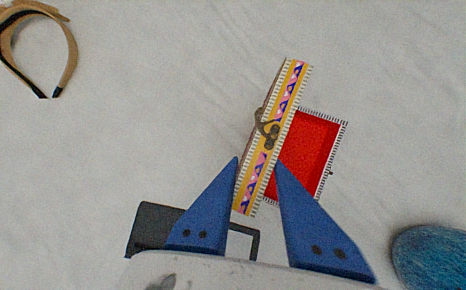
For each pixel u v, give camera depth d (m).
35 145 0.319
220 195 0.121
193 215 0.105
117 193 0.302
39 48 0.335
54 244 0.301
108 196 0.302
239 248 0.276
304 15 0.307
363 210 0.273
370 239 0.270
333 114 0.289
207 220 0.101
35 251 0.302
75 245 0.299
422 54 0.288
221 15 0.318
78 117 0.319
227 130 0.299
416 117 0.280
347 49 0.297
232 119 0.300
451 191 0.269
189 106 0.307
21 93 0.329
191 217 0.104
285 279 0.067
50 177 0.312
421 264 0.218
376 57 0.292
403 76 0.287
